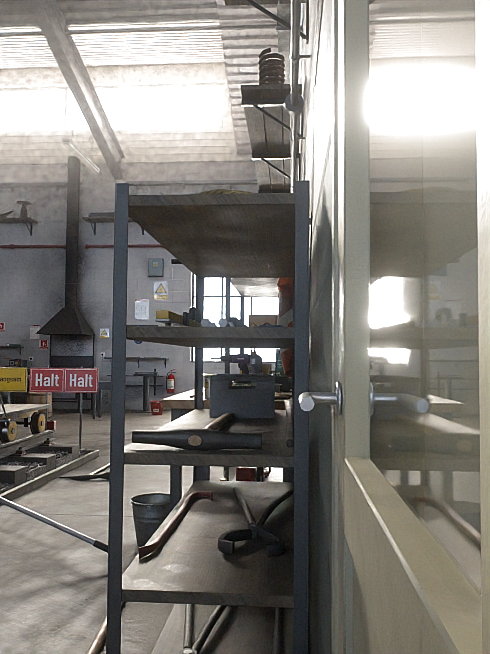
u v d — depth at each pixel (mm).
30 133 13141
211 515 2225
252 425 2168
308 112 2675
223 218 1679
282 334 1507
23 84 13208
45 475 5159
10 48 11413
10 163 13047
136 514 3428
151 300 12720
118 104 13127
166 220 1709
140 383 12650
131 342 12708
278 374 3723
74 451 6241
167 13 9234
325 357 1313
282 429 2052
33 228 12989
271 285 4665
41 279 12920
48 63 12749
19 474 4971
